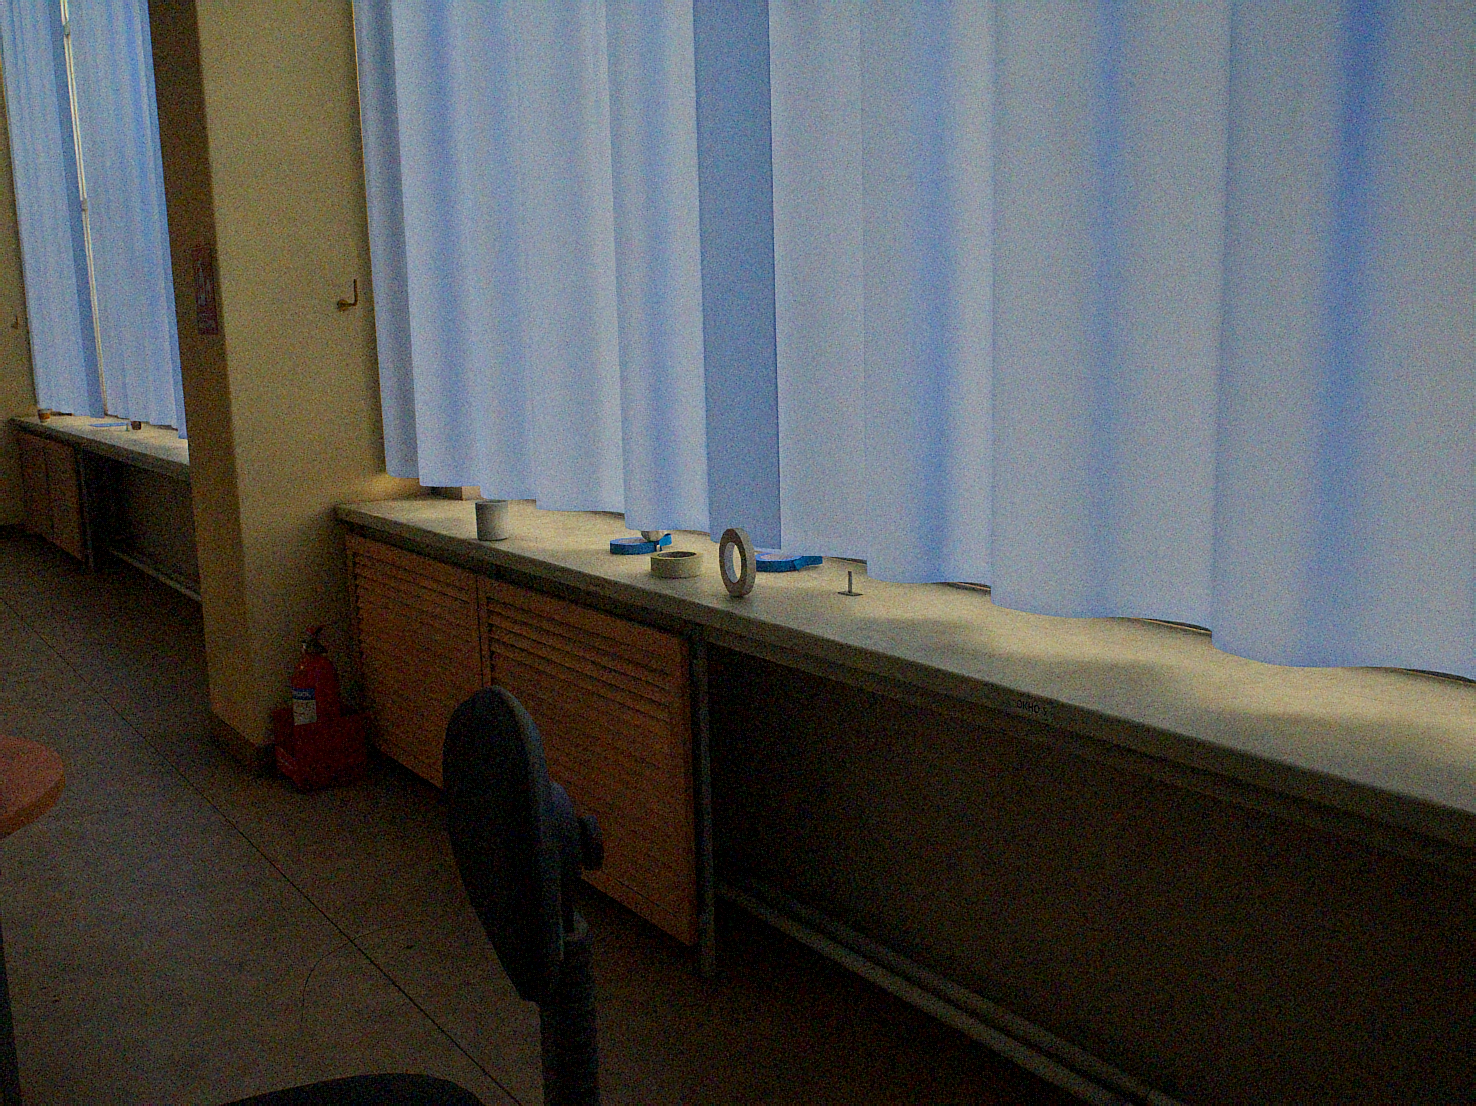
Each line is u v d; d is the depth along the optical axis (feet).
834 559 10.457
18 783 5.654
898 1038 8.200
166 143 13.375
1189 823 6.835
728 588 8.547
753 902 9.382
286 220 12.801
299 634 13.355
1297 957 6.422
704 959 8.990
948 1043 8.131
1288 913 6.434
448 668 11.588
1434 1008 5.902
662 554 9.370
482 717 4.727
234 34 12.336
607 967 9.190
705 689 8.681
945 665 6.688
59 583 23.925
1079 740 6.193
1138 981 7.221
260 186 12.628
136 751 14.189
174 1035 8.432
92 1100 7.736
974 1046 8.091
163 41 13.041
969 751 8.059
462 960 9.340
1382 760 5.143
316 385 13.153
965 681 6.502
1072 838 7.481
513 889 4.122
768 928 9.722
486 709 4.723
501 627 10.726
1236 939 6.688
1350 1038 6.247
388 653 12.793
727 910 10.035
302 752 12.725
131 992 8.995
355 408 13.403
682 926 8.918
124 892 10.610
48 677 17.351
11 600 22.482
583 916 9.990
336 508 13.358
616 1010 8.612
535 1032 8.367
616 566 9.619
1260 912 6.559
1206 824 6.753
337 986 9.012
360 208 13.191
